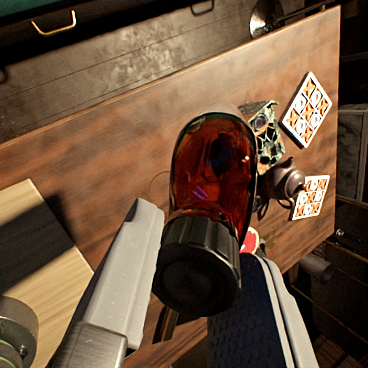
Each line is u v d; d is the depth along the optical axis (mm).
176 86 397
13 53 842
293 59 493
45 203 354
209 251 65
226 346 81
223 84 436
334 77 569
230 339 82
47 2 515
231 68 433
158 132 409
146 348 579
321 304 2903
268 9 1226
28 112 918
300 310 2678
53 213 373
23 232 351
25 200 338
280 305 73
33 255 369
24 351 362
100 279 51
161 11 1016
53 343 438
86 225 404
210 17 1121
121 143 386
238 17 1185
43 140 334
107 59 982
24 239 355
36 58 875
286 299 76
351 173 1582
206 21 1118
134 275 55
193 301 73
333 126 631
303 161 621
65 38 895
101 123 361
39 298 397
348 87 1765
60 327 434
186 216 81
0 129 895
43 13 563
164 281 74
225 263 65
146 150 409
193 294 71
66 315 431
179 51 1106
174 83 393
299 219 703
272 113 434
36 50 868
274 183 515
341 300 3177
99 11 794
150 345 582
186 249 66
